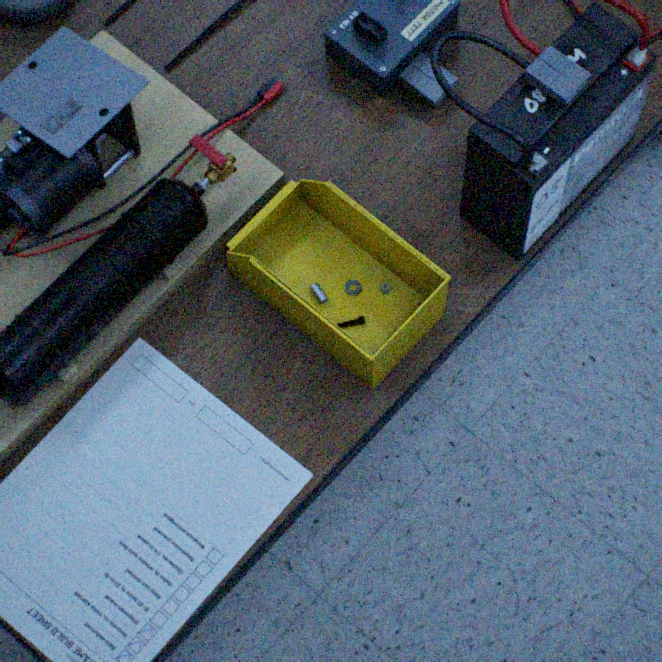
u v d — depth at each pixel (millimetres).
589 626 2392
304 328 1744
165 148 1818
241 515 1683
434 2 1857
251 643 2389
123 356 1748
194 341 1754
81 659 1631
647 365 2539
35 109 1730
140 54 1885
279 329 1758
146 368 1743
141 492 1693
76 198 1737
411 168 1827
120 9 1902
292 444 1711
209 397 1730
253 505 1686
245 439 1712
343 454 1706
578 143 1672
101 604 1651
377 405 1725
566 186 1736
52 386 1717
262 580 2423
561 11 1899
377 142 1839
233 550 1669
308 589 2417
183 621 1643
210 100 1862
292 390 1732
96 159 1745
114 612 1647
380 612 2403
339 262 1783
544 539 2440
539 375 2535
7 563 1667
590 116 1669
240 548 1670
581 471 2478
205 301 1771
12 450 1710
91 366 1731
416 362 1742
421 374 1739
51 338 1671
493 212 1740
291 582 2421
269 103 1859
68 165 1723
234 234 1800
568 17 1896
